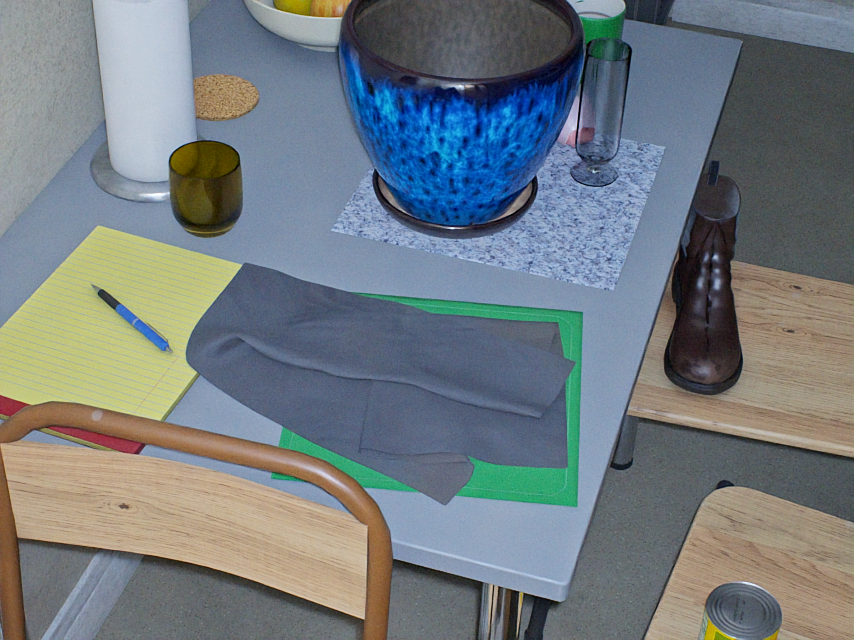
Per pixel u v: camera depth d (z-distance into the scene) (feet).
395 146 5.407
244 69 6.611
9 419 4.620
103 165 5.967
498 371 5.176
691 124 6.396
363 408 5.030
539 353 5.252
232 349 5.212
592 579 7.728
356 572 4.568
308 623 7.462
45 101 5.870
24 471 4.696
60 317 5.301
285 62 6.665
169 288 5.438
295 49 6.750
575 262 5.655
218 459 4.477
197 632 7.400
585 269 5.625
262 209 5.853
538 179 6.047
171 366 5.130
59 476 4.688
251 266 5.540
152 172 5.863
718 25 11.940
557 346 5.293
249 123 6.296
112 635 7.370
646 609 7.594
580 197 5.964
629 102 6.509
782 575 5.804
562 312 5.435
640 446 8.454
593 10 6.638
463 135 5.275
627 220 5.861
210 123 6.287
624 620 7.538
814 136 10.851
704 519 6.007
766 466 8.369
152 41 5.527
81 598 7.153
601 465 4.882
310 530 4.538
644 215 5.902
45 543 6.728
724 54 6.834
